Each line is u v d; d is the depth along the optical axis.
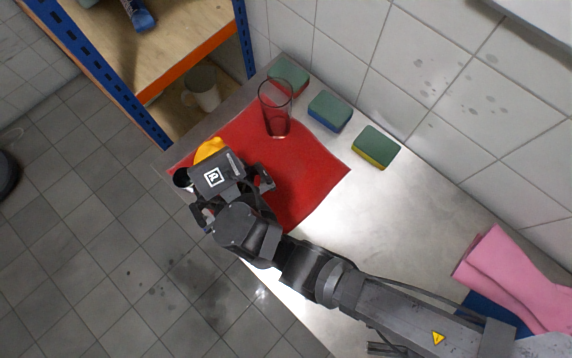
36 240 1.569
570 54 0.368
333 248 0.661
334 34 0.639
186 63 0.787
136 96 0.737
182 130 1.177
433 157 0.694
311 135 0.747
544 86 0.415
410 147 0.729
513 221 0.654
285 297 0.630
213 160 0.411
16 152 1.729
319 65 0.757
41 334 1.428
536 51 0.392
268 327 1.429
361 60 0.636
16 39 1.536
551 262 0.647
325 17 0.622
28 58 1.632
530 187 0.555
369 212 0.685
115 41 0.786
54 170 1.692
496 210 0.668
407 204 0.691
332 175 0.713
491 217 0.679
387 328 0.282
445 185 0.704
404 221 0.678
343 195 0.699
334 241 0.666
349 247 0.661
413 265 0.648
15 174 1.625
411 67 0.555
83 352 1.402
